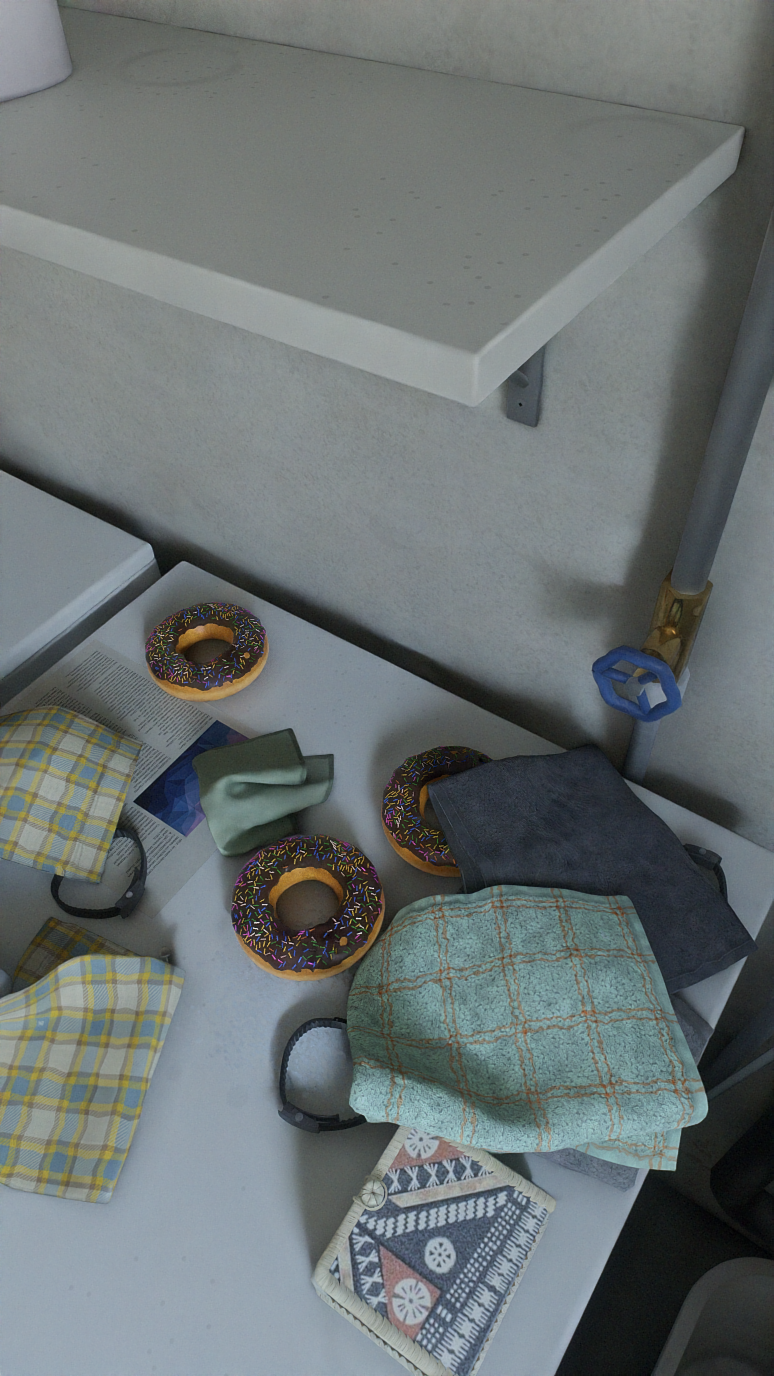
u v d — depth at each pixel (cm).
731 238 45.5
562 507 63.1
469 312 31.1
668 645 57.4
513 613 73.3
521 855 60.5
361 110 44.8
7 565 88.8
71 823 66.2
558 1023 52.1
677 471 55.9
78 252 37.6
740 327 44.4
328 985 59.9
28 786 65.6
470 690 83.7
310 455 75.4
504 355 30.8
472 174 39.1
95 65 51.2
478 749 72.2
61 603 85.0
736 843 65.9
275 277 33.3
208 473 85.8
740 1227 129.9
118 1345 47.6
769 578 57.0
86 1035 56.6
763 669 62.0
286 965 58.0
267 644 77.9
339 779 70.8
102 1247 50.6
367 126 43.3
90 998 57.3
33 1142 53.6
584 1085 49.4
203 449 83.8
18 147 43.1
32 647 82.8
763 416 50.4
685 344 50.4
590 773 67.5
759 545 55.9
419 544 74.6
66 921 63.6
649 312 50.4
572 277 32.8
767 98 40.8
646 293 49.8
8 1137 53.8
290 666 78.8
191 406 80.6
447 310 31.3
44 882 65.7
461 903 58.8
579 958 54.5
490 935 56.5
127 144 42.8
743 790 70.9
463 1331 44.0
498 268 33.2
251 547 89.8
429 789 64.3
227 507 87.7
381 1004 56.0
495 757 71.7
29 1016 56.9
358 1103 47.7
